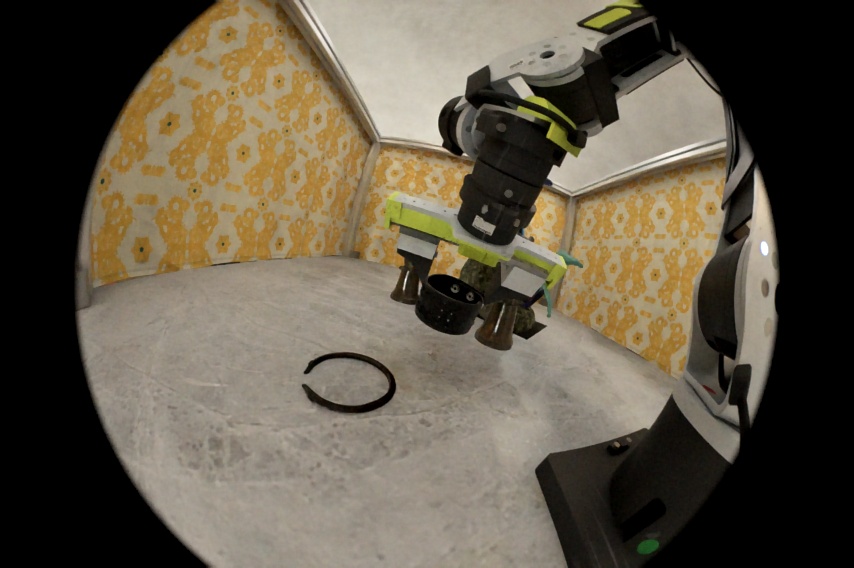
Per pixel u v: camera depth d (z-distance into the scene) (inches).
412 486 2.57
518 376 7.73
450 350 9.14
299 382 4.46
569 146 3.30
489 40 20.85
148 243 3.46
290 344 5.96
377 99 53.86
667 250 11.36
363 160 32.26
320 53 9.04
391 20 17.33
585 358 11.03
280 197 16.56
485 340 10.57
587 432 4.11
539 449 3.70
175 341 2.73
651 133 19.91
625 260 18.74
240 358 4.11
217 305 5.90
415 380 6.27
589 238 27.64
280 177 15.23
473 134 5.07
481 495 2.45
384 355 7.35
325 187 24.28
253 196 12.85
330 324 8.52
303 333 6.98
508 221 4.90
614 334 18.76
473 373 7.47
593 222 26.70
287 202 18.16
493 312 10.78
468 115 4.66
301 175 18.57
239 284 8.98
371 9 12.93
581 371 8.87
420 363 7.43
